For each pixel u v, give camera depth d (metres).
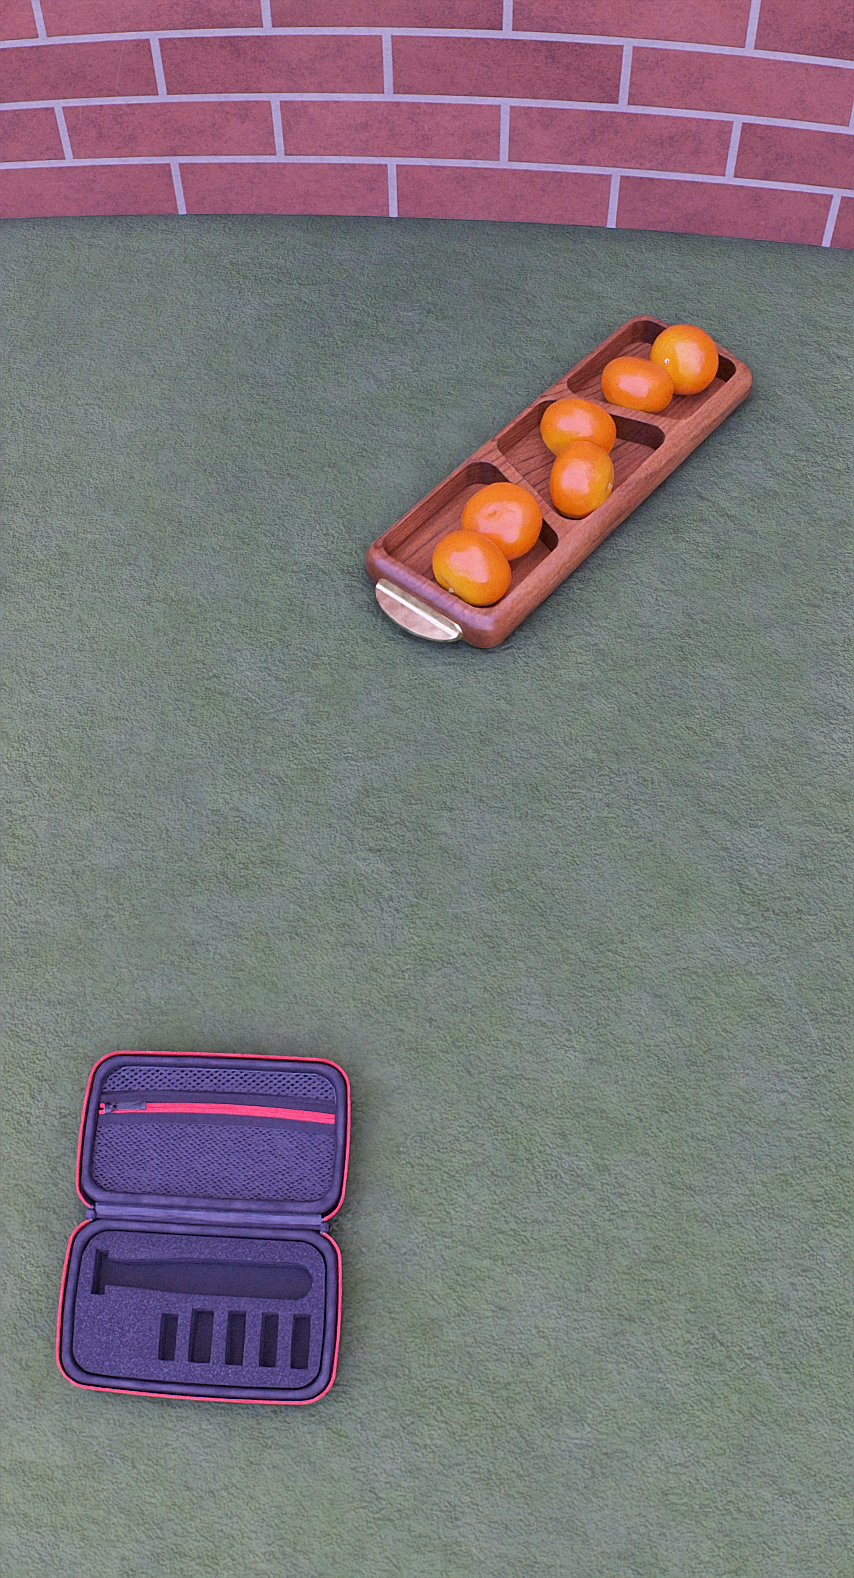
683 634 1.036
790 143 1.198
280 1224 0.789
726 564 1.072
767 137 1.196
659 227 1.307
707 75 1.146
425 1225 0.805
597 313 1.240
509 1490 0.719
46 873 0.939
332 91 1.204
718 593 1.057
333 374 1.201
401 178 1.287
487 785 0.969
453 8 1.114
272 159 1.278
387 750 0.986
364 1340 0.768
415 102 1.208
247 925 0.915
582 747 0.984
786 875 0.924
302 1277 0.786
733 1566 0.688
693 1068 0.853
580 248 1.296
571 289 1.260
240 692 1.017
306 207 1.328
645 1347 0.761
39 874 0.939
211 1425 0.742
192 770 0.981
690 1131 0.831
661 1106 0.841
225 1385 0.739
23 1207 0.813
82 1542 0.703
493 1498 0.716
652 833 0.945
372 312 1.247
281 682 1.020
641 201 1.282
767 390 1.181
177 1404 0.748
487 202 1.303
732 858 0.933
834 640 1.030
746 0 1.070
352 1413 0.745
